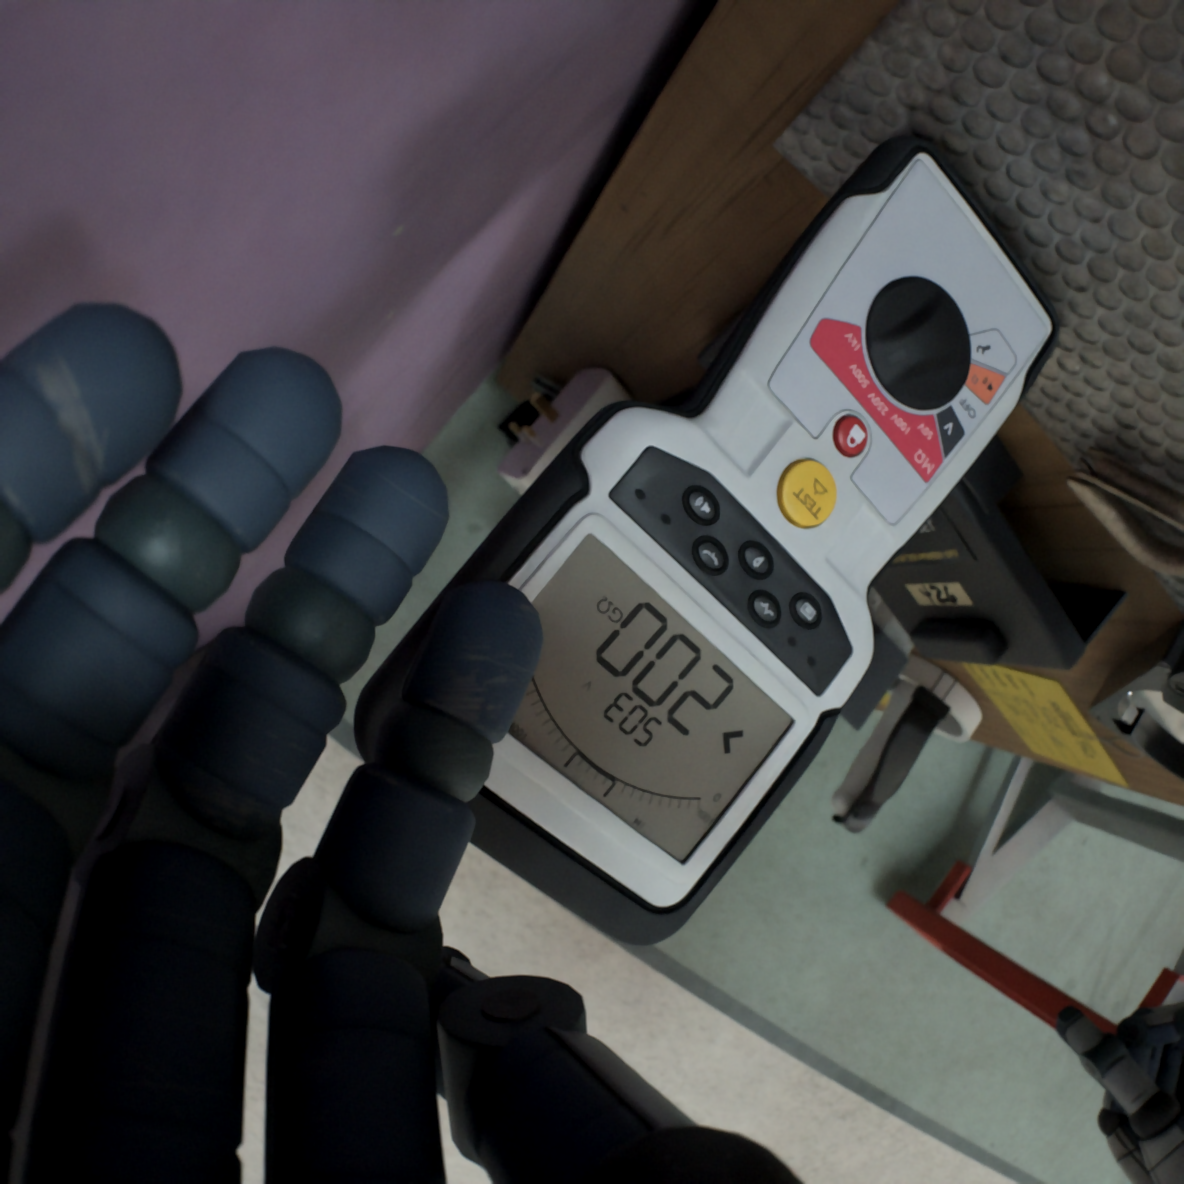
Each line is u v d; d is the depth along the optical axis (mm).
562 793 182
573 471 178
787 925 942
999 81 169
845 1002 970
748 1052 941
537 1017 80
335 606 78
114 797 70
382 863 79
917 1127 1019
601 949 888
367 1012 68
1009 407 213
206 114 83
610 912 191
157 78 69
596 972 888
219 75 78
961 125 190
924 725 553
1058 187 184
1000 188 199
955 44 169
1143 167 159
